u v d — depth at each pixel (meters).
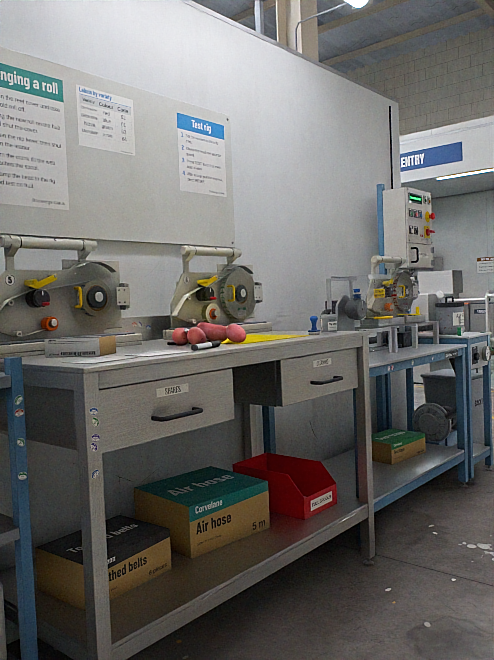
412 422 3.502
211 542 1.902
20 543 1.443
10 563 1.868
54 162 1.971
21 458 1.444
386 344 3.149
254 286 2.523
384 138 3.685
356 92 3.439
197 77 2.487
